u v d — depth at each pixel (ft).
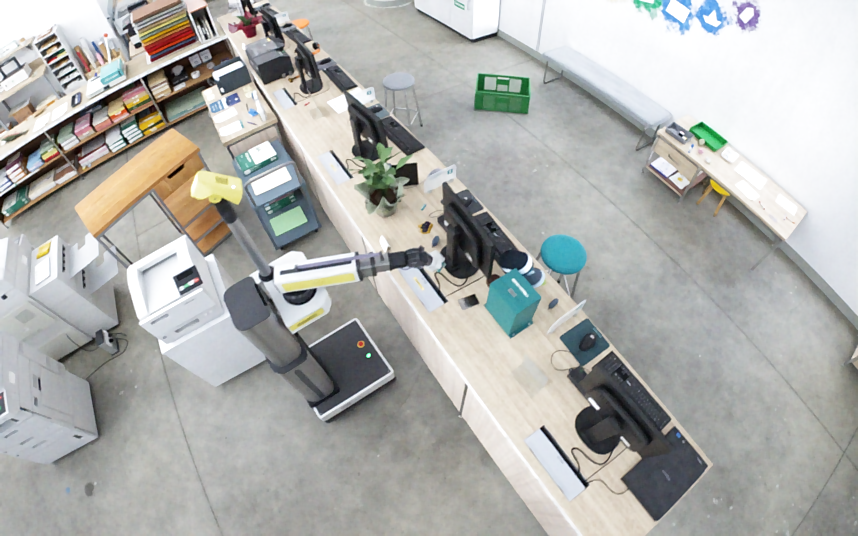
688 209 11.525
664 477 4.854
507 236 7.453
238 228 5.030
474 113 14.391
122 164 14.342
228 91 11.704
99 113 13.347
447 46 17.340
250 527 7.389
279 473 8.066
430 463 8.116
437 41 17.658
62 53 15.695
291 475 8.042
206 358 8.048
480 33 17.204
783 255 10.355
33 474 7.712
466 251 6.603
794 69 7.754
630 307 9.838
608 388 4.780
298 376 6.783
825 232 8.840
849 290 8.640
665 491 4.742
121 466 8.031
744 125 9.931
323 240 11.524
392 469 8.079
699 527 6.736
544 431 5.723
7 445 6.433
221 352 8.204
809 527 6.171
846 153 7.426
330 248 11.356
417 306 6.805
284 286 5.498
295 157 11.909
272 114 10.827
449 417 8.658
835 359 8.324
